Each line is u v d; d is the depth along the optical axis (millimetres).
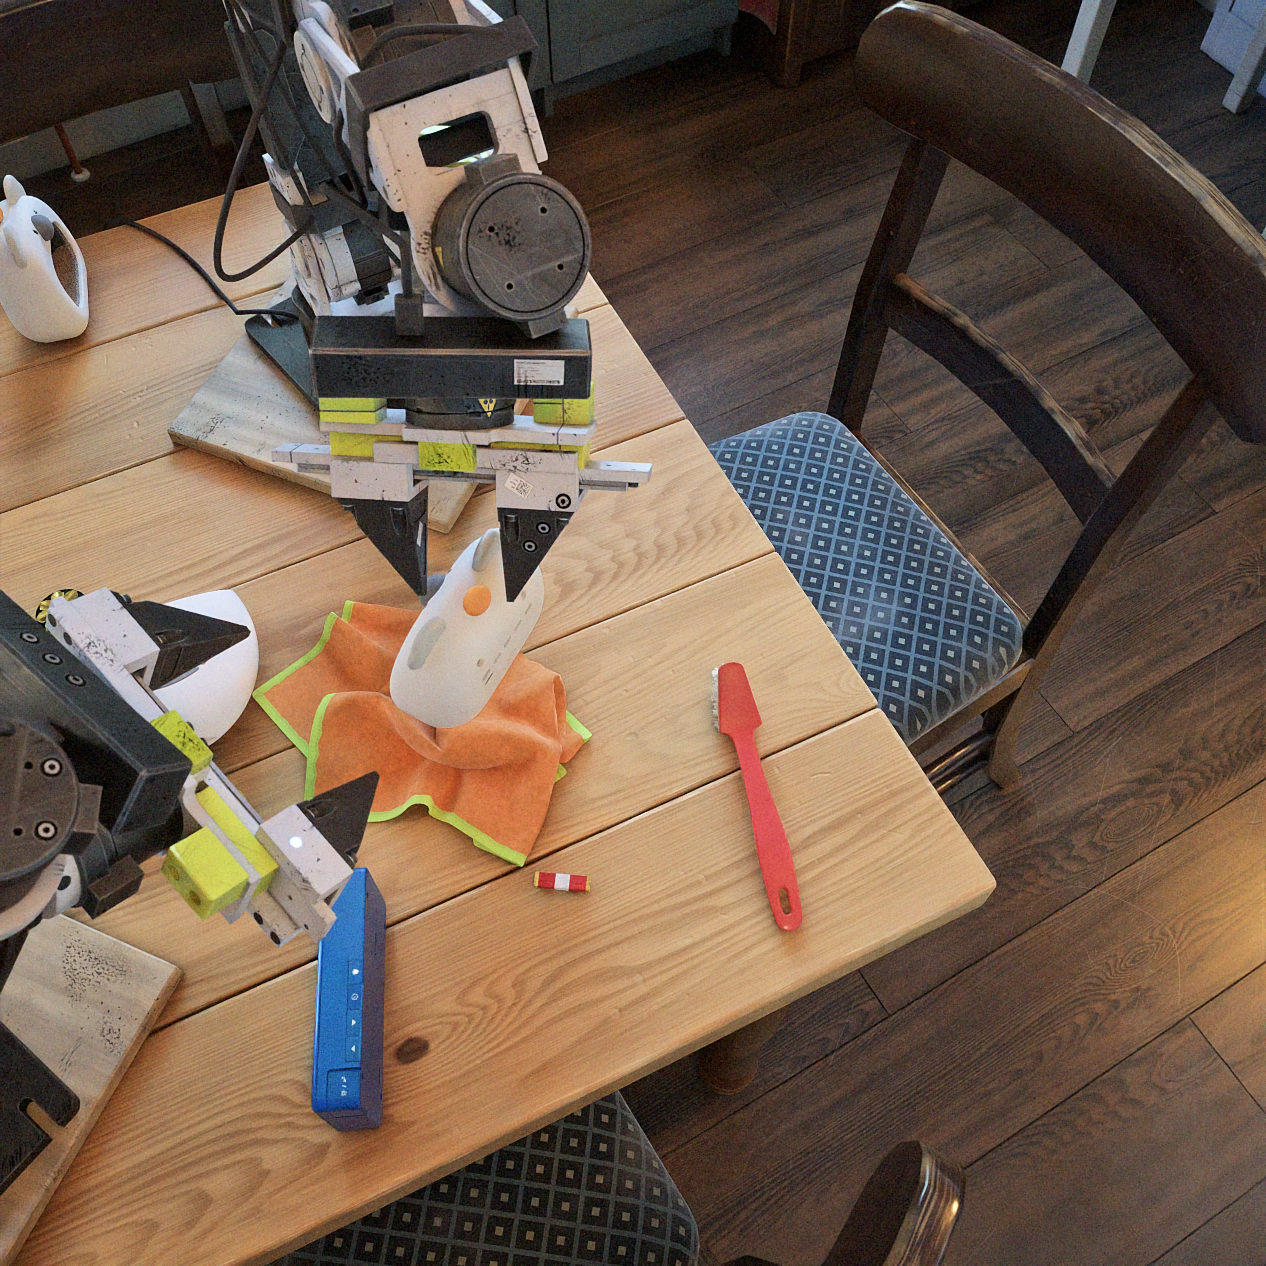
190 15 1088
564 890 760
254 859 532
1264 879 1557
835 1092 1420
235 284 1047
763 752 811
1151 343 2064
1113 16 2583
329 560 893
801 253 2179
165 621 585
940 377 2020
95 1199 664
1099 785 1628
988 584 1228
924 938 1517
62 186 2281
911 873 766
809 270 2156
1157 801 1616
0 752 412
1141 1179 1368
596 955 738
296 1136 683
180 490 927
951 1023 1462
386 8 530
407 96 512
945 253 2181
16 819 404
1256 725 1676
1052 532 1851
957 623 1182
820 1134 1395
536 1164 922
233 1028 714
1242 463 1924
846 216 2233
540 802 776
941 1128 1398
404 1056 706
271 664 846
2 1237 641
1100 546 1072
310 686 835
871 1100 1415
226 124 1171
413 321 530
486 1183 914
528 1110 690
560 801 792
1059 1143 1389
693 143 2345
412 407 618
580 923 749
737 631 861
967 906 770
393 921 750
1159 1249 1330
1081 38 2006
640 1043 710
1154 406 1988
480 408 612
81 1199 664
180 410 970
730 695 795
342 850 549
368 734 803
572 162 2314
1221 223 884
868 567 1214
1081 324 2087
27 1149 655
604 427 961
